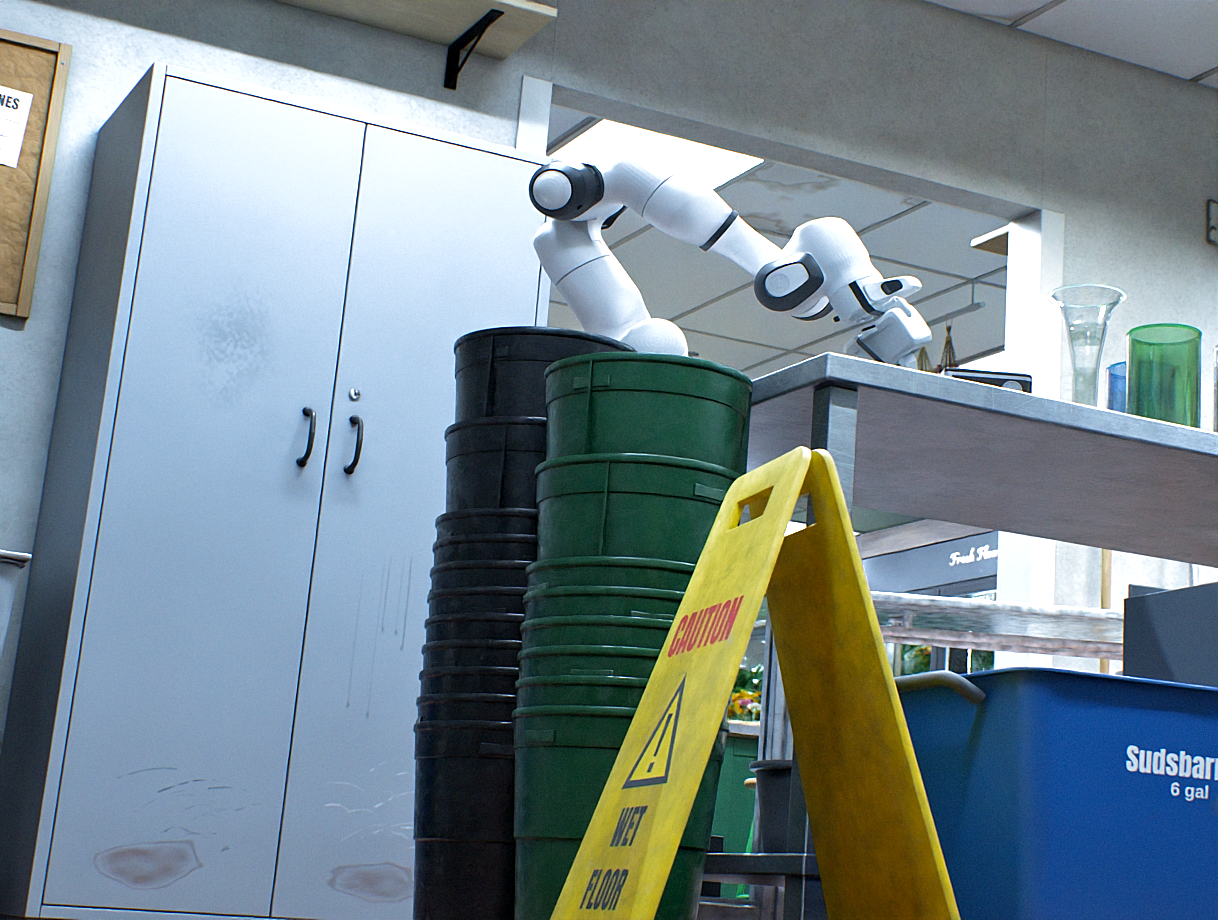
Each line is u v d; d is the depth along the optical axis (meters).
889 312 3.036
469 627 2.571
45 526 3.914
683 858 2.272
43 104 4.151
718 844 3.034
